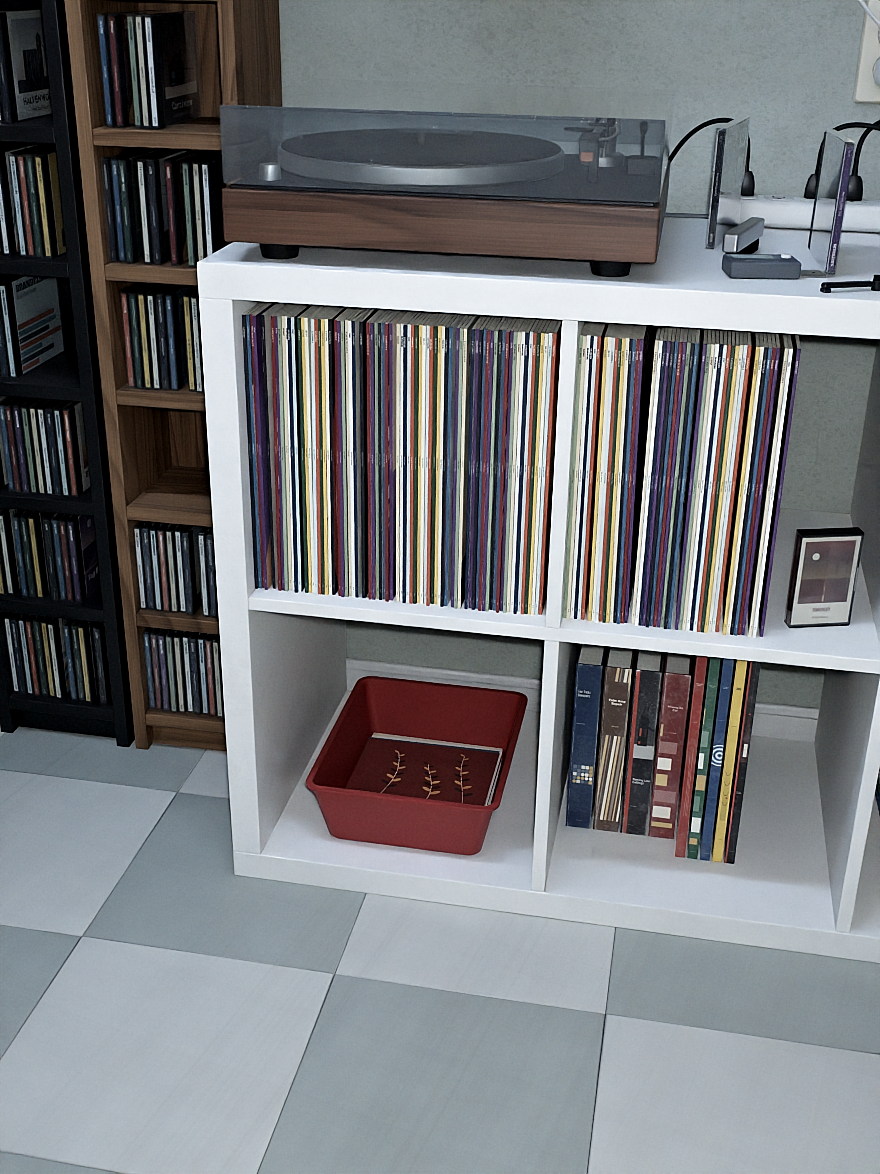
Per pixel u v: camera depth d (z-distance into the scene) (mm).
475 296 1301
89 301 1664
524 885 1595
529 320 1378
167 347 1672
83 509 1777
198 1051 1394
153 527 1793
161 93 1552
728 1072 1378
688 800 1614
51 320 1811
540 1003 1467
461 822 1608
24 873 1660
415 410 1391
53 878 1651
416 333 1356
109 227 1622
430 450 1404
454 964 1521
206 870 1670
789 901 1575
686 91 1591
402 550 1465
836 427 1723
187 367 1718
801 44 1547
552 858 1644
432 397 1382
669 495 1377
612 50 1588
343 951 1540
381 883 1623
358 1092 1347
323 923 1582
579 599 1445
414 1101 1337
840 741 1632
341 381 1393
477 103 1643
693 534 1387
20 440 1764
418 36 1624
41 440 1764
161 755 1910
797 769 1834
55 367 1786
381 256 1382
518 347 1341
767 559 1419
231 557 1475
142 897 1621
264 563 1499
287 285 1333
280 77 1656
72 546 1821
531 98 1628
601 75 1602
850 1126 1316
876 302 1231
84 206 1602
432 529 1448
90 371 1690
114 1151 1276
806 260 1395
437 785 1730
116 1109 1322
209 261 1346
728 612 1415
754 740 1902
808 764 1846
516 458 1393
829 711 1762
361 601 1489
